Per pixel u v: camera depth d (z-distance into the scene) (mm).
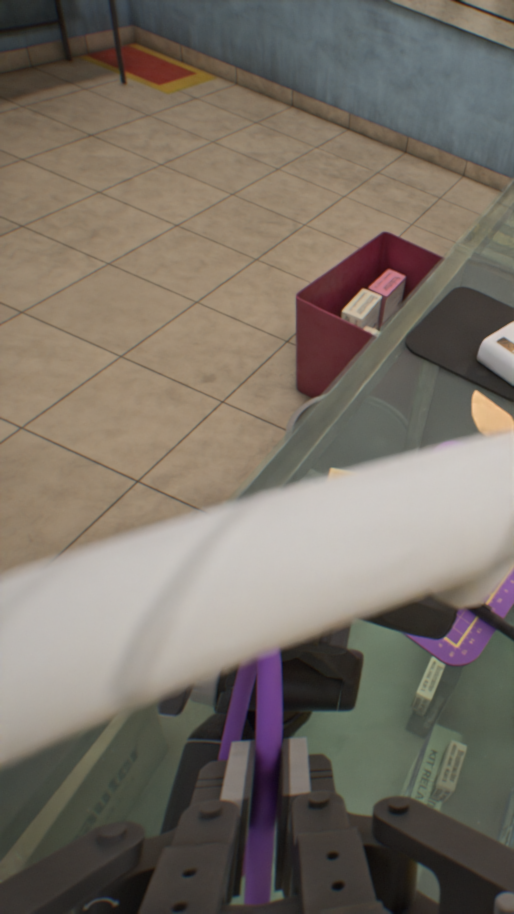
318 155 2915
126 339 1808
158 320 1894
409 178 2985
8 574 1276
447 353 643
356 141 3124
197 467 1567
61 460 1486
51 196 2189
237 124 2928
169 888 105
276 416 1747
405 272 1993
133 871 124
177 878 107
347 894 106
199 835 129
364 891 107
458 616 441
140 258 2076
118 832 125
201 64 3240
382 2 2777
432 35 2795
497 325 700
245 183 2576
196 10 3076
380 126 3133
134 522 1423
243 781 154
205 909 100
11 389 1590
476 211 2920
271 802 172
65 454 1499
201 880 107
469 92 2896
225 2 3004
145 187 2374
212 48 3172
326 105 3157
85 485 1456
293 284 2185
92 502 1431
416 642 421
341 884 109
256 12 2986
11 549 1312
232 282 2109
